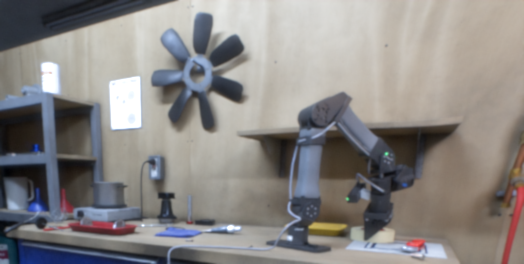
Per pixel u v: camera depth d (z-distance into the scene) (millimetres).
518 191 1085
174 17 1700
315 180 1073
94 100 2034
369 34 1326
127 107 1923
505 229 1237
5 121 2393
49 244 1482
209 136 1724
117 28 1870
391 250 1086
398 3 1275
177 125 1799
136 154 1957
